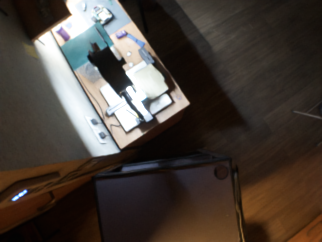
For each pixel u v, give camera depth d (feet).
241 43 6.647
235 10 6.811
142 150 6.327
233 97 6.431
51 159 1.685
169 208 2.781
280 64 6.512
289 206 5.941
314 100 6.322
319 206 5.890
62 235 6.074
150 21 6.862
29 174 1.510
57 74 3.161
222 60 6.595
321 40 6.575
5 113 1.427
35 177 1.710
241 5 6.830
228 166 2.820
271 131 6.254
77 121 2.808
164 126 5.089
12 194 1.432
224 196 2.773
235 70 6.538
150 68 3.620
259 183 6.072
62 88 3.013
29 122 1.684
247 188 6.068
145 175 2.848
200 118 6.385
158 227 2.754
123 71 1.920
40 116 1.927
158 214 2.776
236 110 6.376
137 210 2.793
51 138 1.890
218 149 6.247
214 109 6.405
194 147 6.281
